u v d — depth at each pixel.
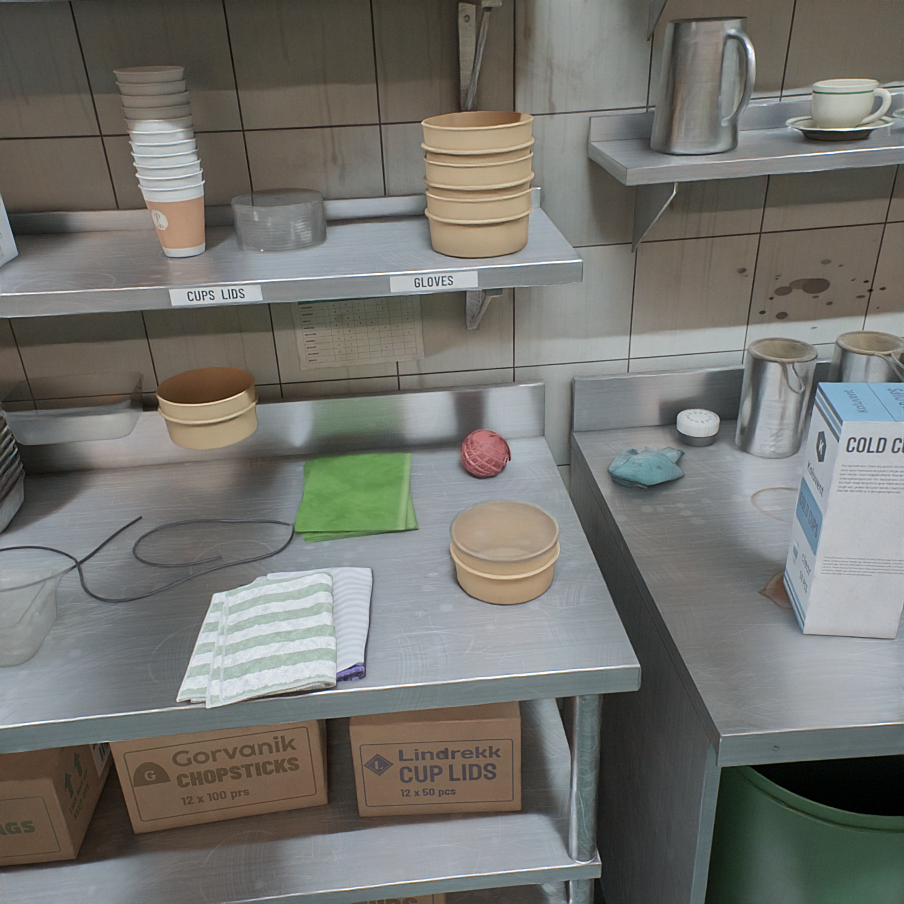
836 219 1.427
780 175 1.387
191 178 1.140
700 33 1.121
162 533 1.306
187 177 1.134
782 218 1.419
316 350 1.457
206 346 1.440
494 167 1.070
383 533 1.277
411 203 1.343
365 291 1.097
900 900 1.244
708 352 1.517
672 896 1.152
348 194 1.345
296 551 1.247
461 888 1.225
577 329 1.478
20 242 1.284
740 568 1.169
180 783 1.267
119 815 1.333
